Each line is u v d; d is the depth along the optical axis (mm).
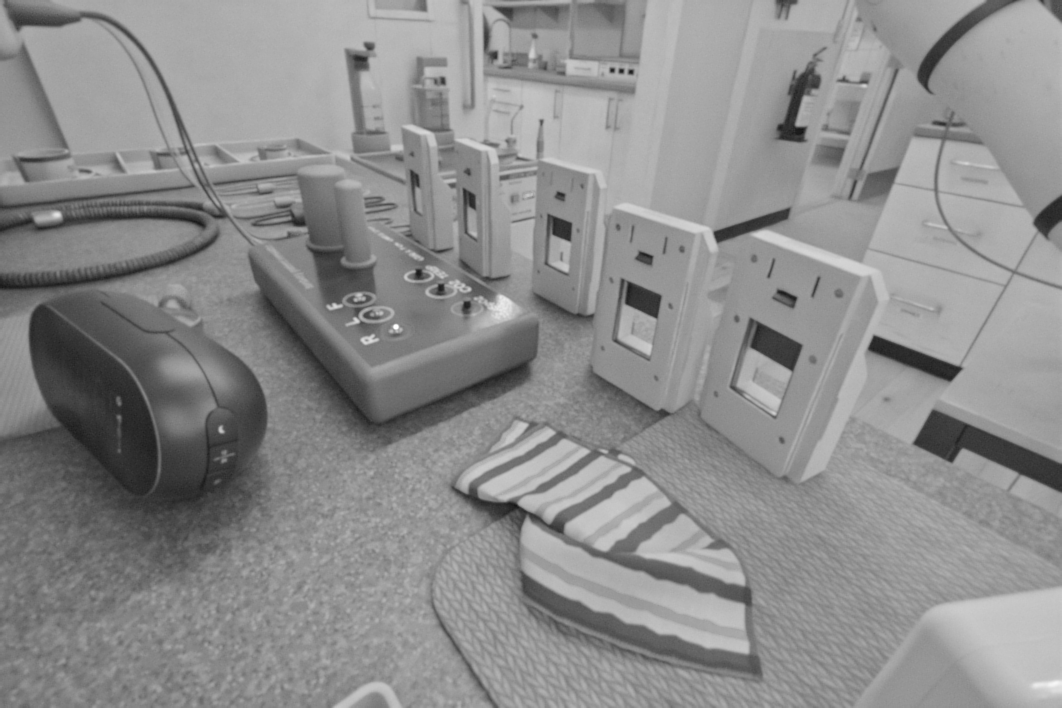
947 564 253
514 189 1335
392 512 273
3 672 201
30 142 1184
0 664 204
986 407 557
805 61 3116
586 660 208
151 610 224
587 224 431
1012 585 244
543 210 463
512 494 269
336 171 446
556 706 193
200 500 276
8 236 598
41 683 198
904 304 2028
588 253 444
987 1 503
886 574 247
